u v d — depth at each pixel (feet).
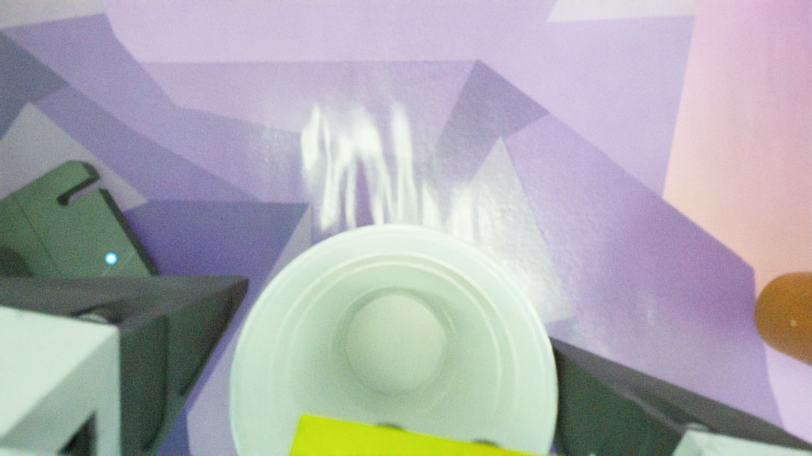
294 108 0.943
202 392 0.946
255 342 0.363
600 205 0.956
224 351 0.946
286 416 0.405
